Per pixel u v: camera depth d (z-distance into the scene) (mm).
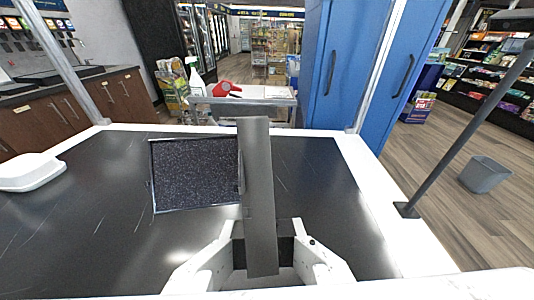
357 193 598
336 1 773
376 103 1061
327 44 875
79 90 833
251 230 64
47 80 1178
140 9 2378
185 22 2931
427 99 2691
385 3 775
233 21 10175
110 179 613
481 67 3230
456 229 1320
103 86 1572
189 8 2860
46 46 712
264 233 64
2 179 520
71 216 489
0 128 972
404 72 952
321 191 601
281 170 685
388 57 908
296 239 77
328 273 58
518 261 1129
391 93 1023
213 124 1360
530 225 1360
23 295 339
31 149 1107
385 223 507
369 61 921
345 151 815
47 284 356
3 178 518
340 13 799
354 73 958
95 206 519
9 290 344
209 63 3978
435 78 2710
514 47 2828
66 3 1767
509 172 1484
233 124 1654
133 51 2645
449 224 1355
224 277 73
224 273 73
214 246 71
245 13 9938
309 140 883
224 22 8739
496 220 1394
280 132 948
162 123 2638
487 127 2937
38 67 1282
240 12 9912
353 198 579
